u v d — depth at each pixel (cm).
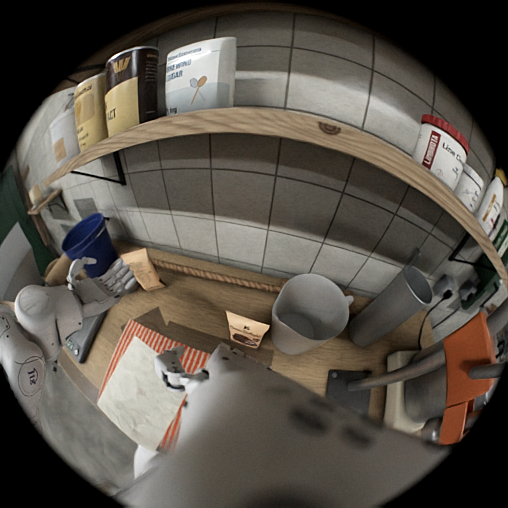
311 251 45.7
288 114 8.0
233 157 31.1
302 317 46.5
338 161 26.2
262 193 36.5
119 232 60.5
